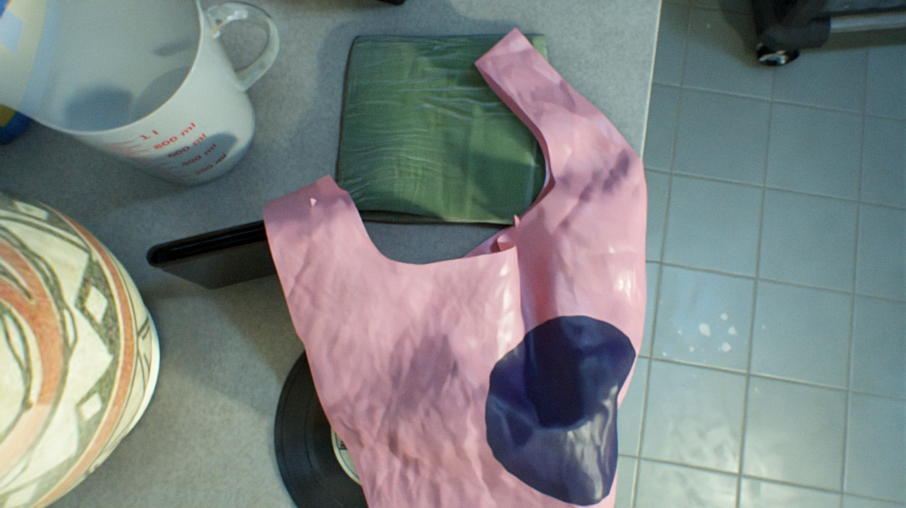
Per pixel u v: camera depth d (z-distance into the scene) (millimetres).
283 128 529
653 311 1398
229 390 491
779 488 1328
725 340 1384
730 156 1460
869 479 1329
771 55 1440
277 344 497
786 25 1361
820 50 1504
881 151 1457
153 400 490
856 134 1466
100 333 367
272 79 537
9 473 329
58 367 334
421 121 517
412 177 504
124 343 387
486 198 504
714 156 1460
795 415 1354
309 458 480
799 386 1365
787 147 1462
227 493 477
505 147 511
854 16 1373
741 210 1436
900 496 1322
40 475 350
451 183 507
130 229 515
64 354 339
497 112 516
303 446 481
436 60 528
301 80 536
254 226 423
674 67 1501
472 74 524
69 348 343
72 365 345
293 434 483
